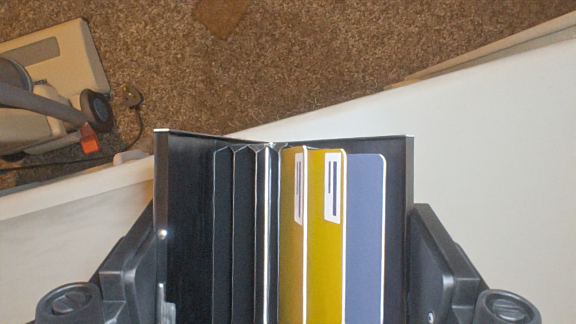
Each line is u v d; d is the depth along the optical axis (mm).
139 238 104
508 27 1067
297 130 197
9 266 204
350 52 1075
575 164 197
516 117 195
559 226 200
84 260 203
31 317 206
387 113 196
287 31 1071
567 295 203
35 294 205
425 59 1076
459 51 1073
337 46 1074
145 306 102
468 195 199
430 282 102
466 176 198
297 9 1066
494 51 607
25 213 201
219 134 1097
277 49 1075
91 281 100
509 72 193
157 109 1092
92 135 1010
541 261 202
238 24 1070
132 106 1083
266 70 1080
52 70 1002
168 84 1085
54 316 82
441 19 1066
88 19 1071
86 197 199
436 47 1073
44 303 86
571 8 1062
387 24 1068
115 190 200
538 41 516
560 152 197
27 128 817
